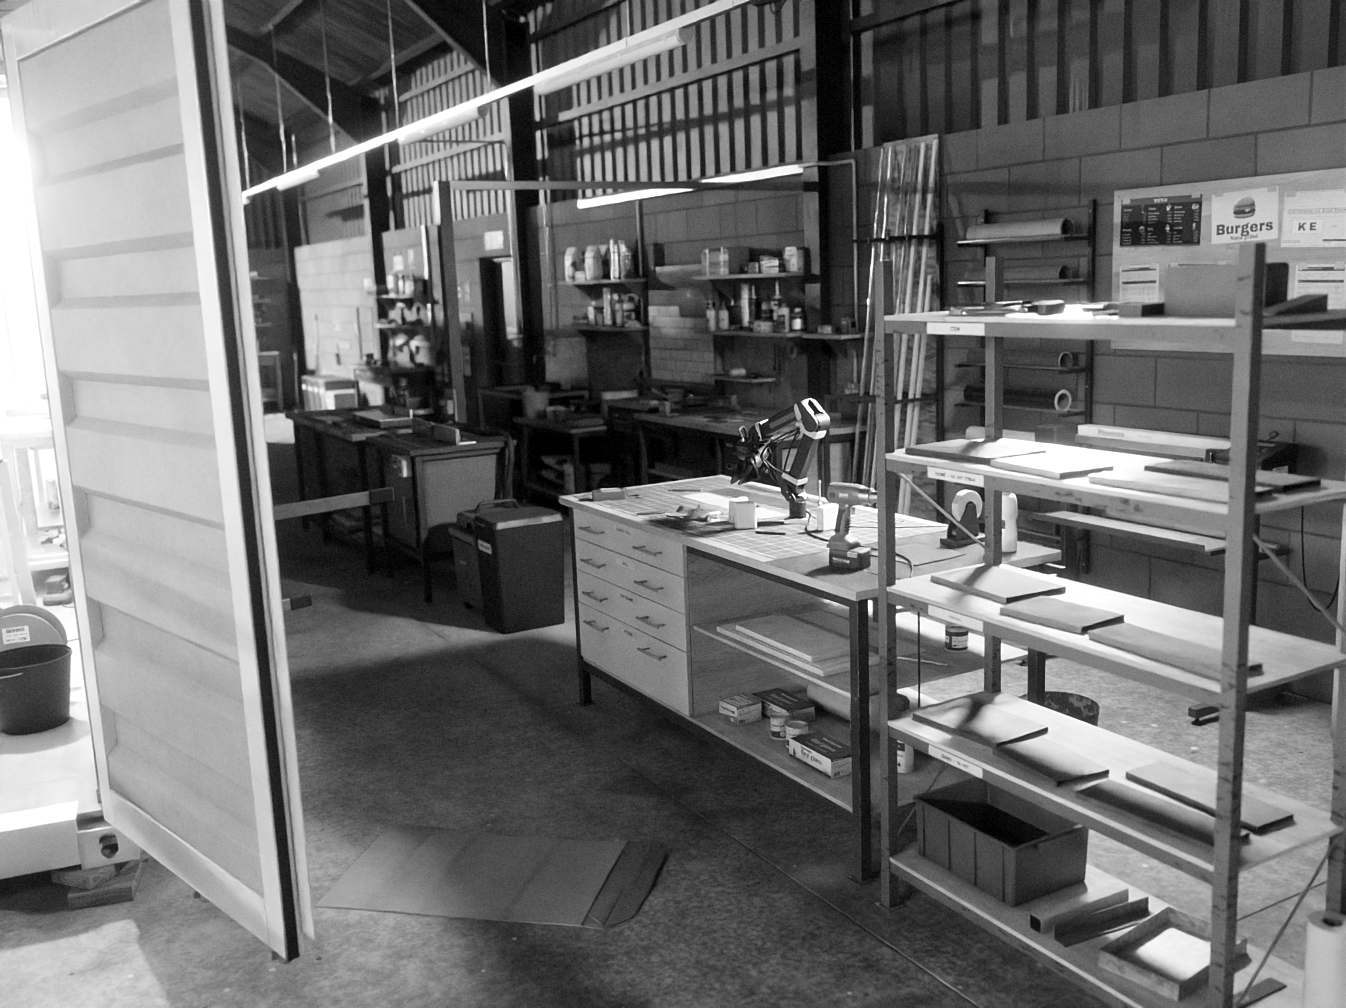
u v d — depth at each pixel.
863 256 7.147
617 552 4.845
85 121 3.060
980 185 6.272
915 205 6.626
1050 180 5.871
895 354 6.938
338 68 14.878
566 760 4.696
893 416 3.272
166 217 2.747
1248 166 4.973
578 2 10.322
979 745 3.206
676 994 3.135
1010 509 3.822
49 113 3.161
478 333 12.656
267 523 2.709
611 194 9.758
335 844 4.063
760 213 8.000
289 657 6.168
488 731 5.034
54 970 3.367
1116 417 5.702
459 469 7.060
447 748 4.867
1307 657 2.613
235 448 2.670
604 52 6.890
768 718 4.434
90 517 3.491
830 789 3.812
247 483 2.695
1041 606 3.027
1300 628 5.022
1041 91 6.134
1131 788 2.872
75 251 3.208
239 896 3.026
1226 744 2.456
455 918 3.556
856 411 7.358
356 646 6.311
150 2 2.642
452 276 7.744
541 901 3.625
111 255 3.082
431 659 6.039
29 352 8.754
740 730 4.336
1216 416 5.242
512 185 7.872
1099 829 2.782
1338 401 4.765
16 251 8.631
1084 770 2.985
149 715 3.302
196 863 3.203
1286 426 4.967
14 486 6.481
